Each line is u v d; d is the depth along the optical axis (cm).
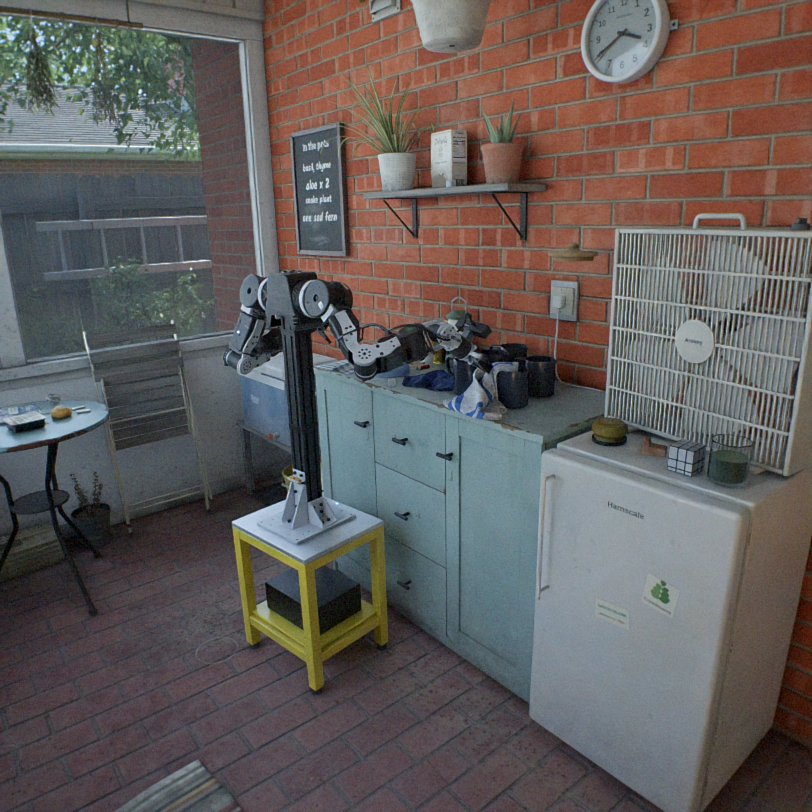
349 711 183.8
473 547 186.2
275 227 325.3
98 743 172.4
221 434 330.2
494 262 216.1
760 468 133.4
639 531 133.8
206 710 184.8
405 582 212.9
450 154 205.8
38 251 463.5
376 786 158.3
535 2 182.2
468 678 196.1
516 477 166.8
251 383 301.0
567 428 160.3
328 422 236.5
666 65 157.1
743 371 132.8
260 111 306.9
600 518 141.2
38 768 163.8
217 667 203.2
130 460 302.3
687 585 127.2
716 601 122.8
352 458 228.5
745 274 128.5
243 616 230.2
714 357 138.4
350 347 159.0
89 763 165.6
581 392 190.8
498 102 200.6
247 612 207.2
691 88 153.9
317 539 187.4
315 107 278.1
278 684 195.2
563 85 181.2
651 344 154.3
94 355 277.1
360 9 242.4
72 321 276.7
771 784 153.1
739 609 126.5
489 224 214.4
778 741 166.2
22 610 234.6
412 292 252.8
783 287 122.4
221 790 156.5
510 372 172.9
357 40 247.0
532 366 184.1
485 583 185.3
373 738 173.6
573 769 161.3
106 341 280.4
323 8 259.9
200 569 262.2
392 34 231.4
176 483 319.8
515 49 191.2
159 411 296.5
